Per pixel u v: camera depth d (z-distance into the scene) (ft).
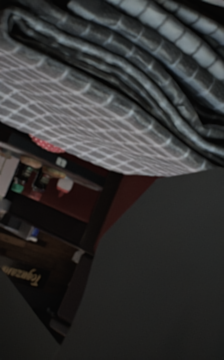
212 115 0.935
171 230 0.320
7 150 8.642
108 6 0.802
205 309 0.240
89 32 0.796
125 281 0.286
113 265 0.307
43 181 8.901
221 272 0.259
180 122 0.885
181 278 0.268
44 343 0.493
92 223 3.730
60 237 12.077
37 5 0.761
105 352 0.243
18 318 0.470
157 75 0.858
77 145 1.228
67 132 1.146
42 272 33.133
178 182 0.384
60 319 3.723
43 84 0.875
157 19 0.833
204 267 0.269
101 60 0.823
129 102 0.838
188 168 0.928
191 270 0.271
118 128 0.918
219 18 0.917
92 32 0.796
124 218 0.362
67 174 8.573
